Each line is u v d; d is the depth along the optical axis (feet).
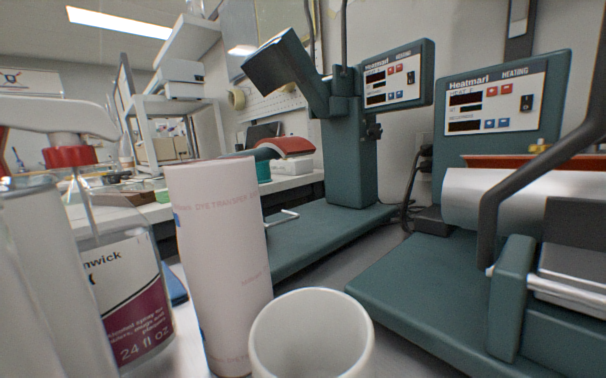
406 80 1.394
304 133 3.052
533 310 0.539
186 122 5.878
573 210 0.597
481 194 0.806
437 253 1.076
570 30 1.272
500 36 1.482
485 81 1.137
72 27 9.696
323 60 2.560
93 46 11.497
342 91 1.625
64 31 9.941
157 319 0.800
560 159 0.443
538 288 0.528
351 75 1.672
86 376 0.466
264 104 3.468
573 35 1.268
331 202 2.041
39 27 9.485
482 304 0.748
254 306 0.697
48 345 0.229
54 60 12.656
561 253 0.583
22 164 11.963
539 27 1.353
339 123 1.790
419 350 0.750
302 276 1.216
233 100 3.970
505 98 1.096
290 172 2.573
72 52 11.933
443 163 1.364
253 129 3.832
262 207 2.302
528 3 1.335
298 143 1.370
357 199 1.817
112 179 3.269
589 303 0.473
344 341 0.614
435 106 1.334
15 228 0.377
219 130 4.410
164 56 4.754
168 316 0.840
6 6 8.067
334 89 1.598
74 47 11.425
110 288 0.697
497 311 0.544
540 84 1.003
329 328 0.632
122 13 9.053
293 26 2.620
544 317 0.522
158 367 0.773
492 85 1.121
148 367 0.777
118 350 0.726
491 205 0.547
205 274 0.635
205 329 0.692
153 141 3.811
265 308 0.559
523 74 1.035
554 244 0.627
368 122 1.764
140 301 0.755
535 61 1.007
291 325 0.622
